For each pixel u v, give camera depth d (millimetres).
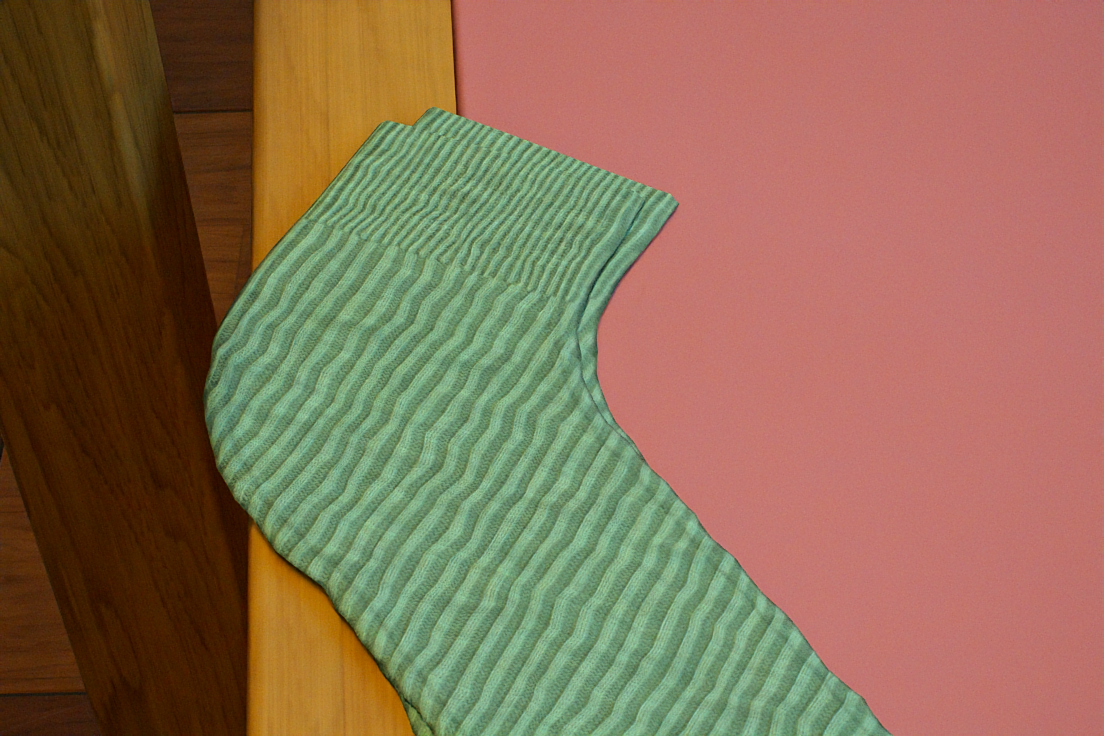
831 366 529
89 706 1032
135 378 661
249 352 531
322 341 532
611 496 497
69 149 598
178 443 681
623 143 583
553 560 486
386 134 579
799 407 522
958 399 521
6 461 1132
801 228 560
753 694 461
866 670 473
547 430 510
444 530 493
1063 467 506
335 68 609
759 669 465
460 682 467
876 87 593
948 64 598
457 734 458
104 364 657
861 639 478
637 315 543
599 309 541
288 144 590
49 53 575
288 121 596
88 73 580
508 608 478
